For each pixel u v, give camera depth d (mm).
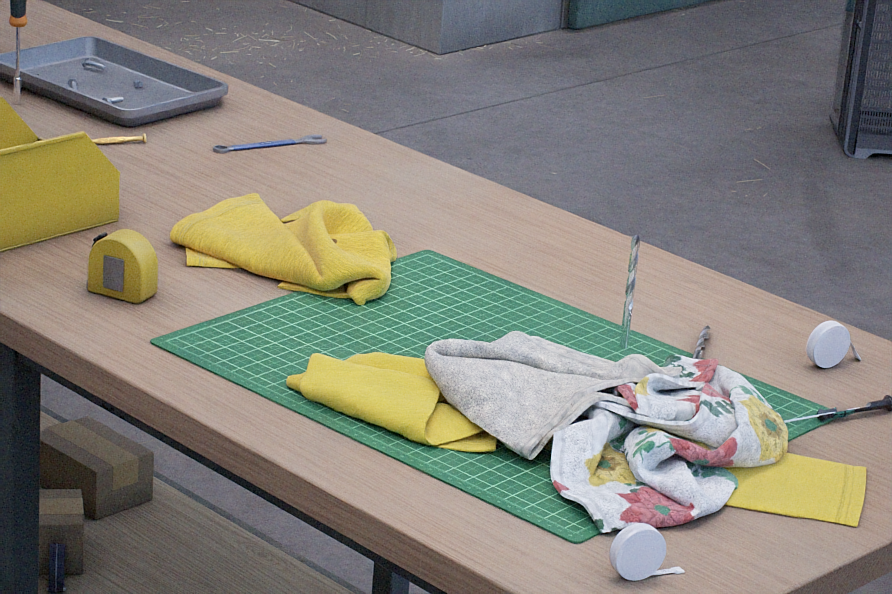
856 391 2635
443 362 2469
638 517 2284
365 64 6570
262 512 4110
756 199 5793
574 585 2182
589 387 2450
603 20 7071
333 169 3175
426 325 2707
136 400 2511
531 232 3014
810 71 6839
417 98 6324
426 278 2838
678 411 2426
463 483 2349
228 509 4110
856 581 2289
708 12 7345
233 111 3367
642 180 5857
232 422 2442
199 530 3569
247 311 2704
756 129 6302
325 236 2785
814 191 5880
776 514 2345
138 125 3279
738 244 5497
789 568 2245
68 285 2740
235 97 3426
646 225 5567
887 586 4038
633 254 2646
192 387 2512
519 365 2496
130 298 2703
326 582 3454
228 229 2878
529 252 2949
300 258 2771
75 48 3525
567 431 2382
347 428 2444
